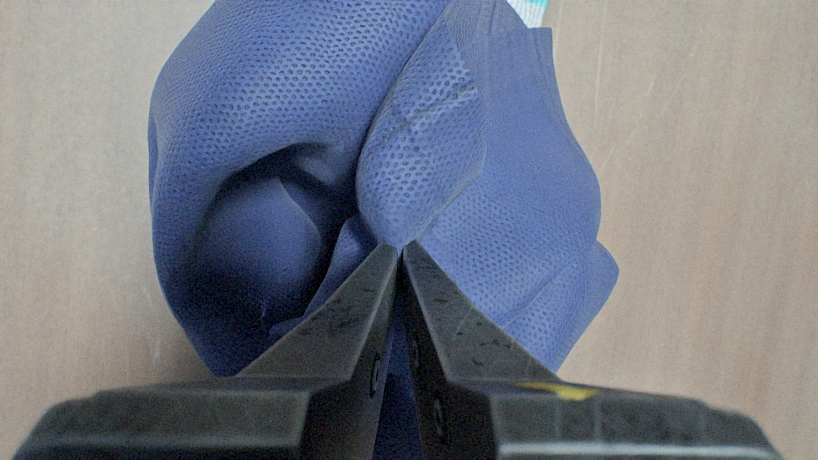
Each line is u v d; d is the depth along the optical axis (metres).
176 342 0.218
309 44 0.124
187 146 0.126
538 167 0.167
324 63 0.126
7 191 0.197
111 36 0.200
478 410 0.056
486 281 0.148
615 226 0.264
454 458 0.071
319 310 0.090
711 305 0.284
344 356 0.077
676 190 0.271
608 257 0.172
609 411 0.050
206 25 0.140
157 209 0.135
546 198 0.160
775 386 0.302
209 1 0.207
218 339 0.160
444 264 0.131
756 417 0.301
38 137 0.198
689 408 0.050
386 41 0.128
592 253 0.161
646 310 0.274
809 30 0.281
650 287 0.273
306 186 0.203
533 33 0.188
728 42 0.269
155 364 0.217
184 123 0.128
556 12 0.244
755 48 0.274
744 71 0.274
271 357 0.077
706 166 0.274
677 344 0.282
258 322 0.169
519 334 0.151
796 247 0.295
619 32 0.253
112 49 0.201
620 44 0.254
